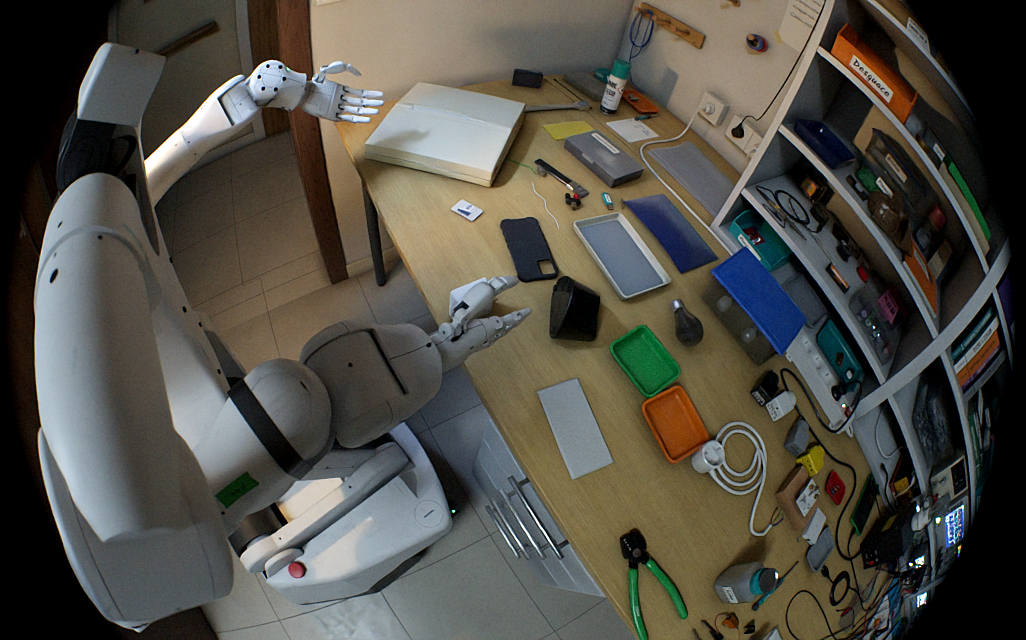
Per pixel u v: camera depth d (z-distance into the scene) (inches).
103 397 3.28
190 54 49.50
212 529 4.73
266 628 33.44
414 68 40.60
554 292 29.21
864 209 21.77
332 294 61.28
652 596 19.52
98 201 4.52
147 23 32.58
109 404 3.36
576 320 26.34
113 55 3.19
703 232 36.67
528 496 30.34
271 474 10.58
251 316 56.89
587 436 24.61
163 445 4.35
